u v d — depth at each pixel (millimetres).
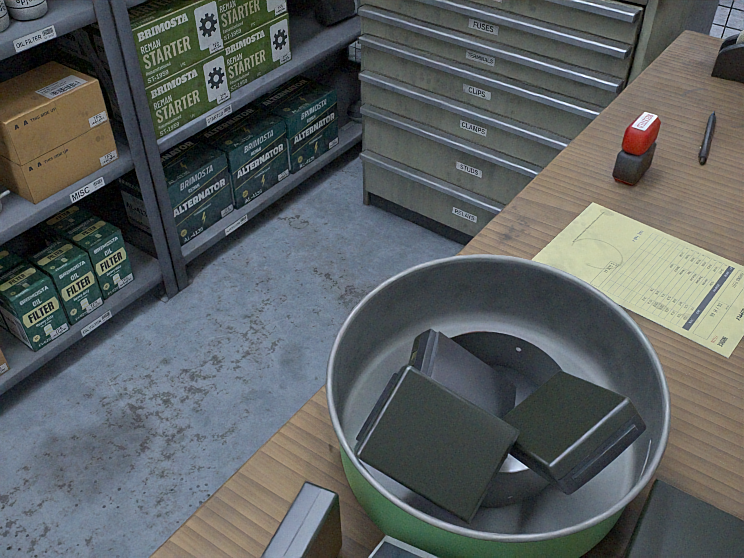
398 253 2214
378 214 2356
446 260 637
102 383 1843
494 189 2010
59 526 1556
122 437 1723
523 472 538
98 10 1524
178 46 1753
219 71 1896
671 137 993
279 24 2038
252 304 2052
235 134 2142
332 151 2444
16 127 1509
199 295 2078
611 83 1616
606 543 562
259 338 1956
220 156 2062
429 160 2095
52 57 1806
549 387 558
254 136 2134
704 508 553
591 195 895
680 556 525
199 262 2183
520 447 515
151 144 1784
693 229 846
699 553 527
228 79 1934
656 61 1160
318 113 2320
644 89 1092
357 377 653
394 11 1888
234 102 1965
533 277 642
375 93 2079
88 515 1575
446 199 2138
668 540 533
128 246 2080
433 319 688
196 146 2094
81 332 1849
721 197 892
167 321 2003
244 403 1797
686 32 1239
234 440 1717
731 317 741
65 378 1855
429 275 642
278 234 2281
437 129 2017
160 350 1925
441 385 512
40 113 1541
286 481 602
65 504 1594
